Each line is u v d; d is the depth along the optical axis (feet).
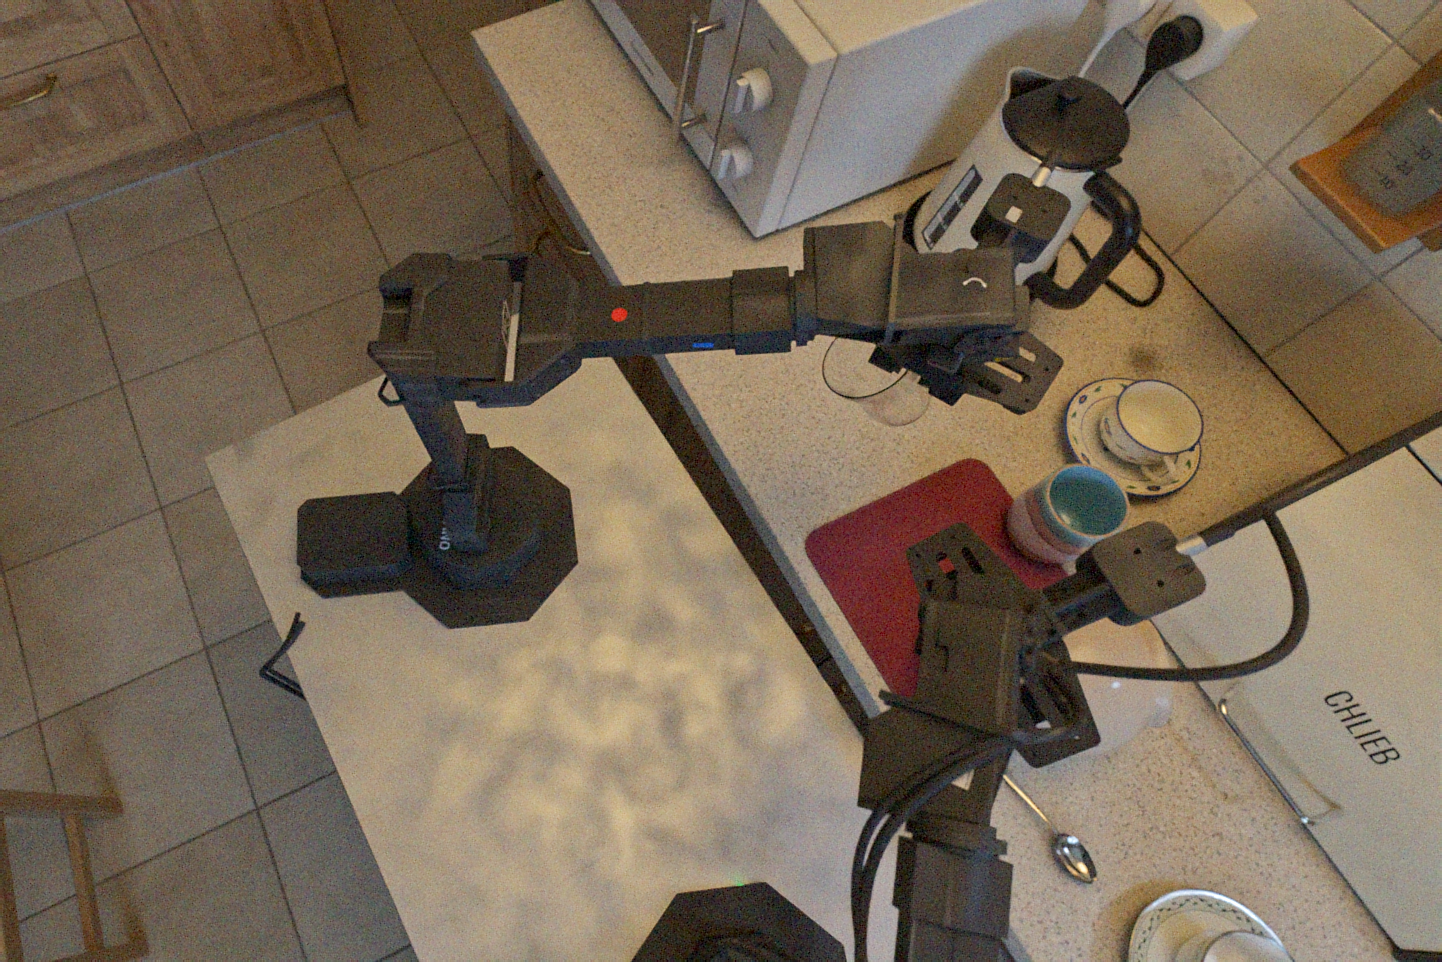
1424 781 2.310
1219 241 3.203
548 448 3.322
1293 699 2.503
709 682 2.979
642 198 3.527
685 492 3.253
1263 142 2.926
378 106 7.607
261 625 5.814
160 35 6.048
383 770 2.865
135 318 6.753
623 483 3.267
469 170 7.332
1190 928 2.468
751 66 2.924
